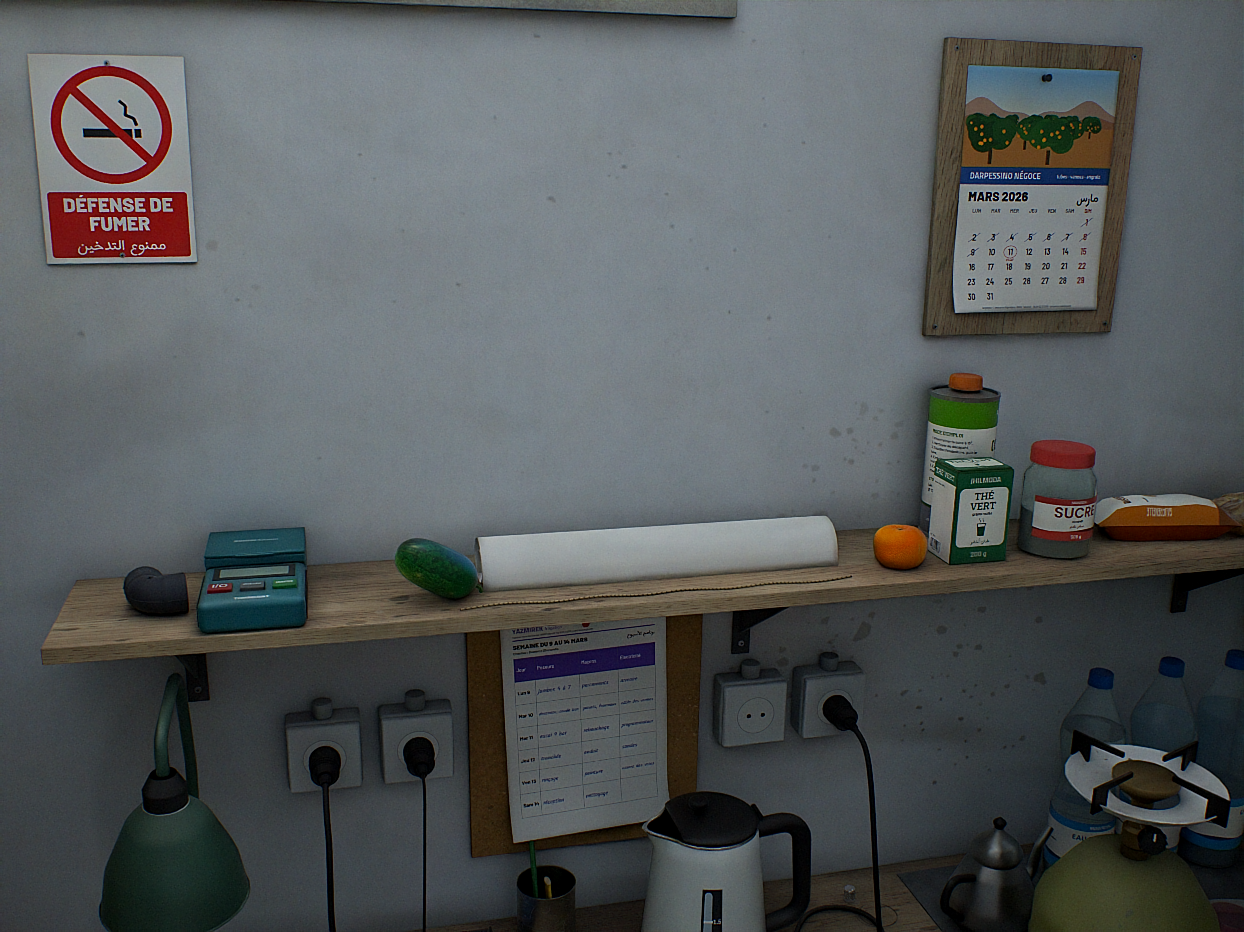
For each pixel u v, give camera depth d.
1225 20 1.519
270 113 1.274
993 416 1.491
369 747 1.488
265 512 1.382
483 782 1.525
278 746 1.458
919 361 1.537
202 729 1.429
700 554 1.389
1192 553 1.497
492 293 1.381
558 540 1.362
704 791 1.493
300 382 1.354
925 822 1.729
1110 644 1.729
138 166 1.251
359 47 1.279
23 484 1.308
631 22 1.341
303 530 1.375
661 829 1.473
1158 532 1.534
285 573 1.277
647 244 1.411
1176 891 1.282
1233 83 1.545
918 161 1.467
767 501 1.535
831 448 1.538
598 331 1.423
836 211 1.457
